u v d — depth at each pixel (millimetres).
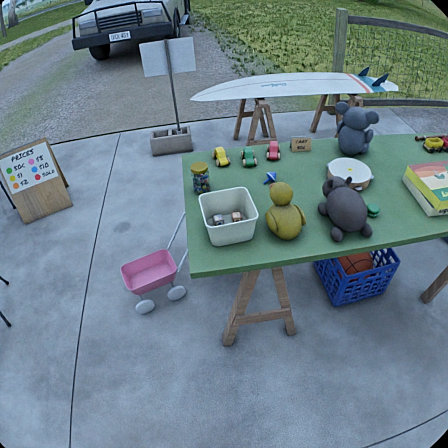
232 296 1871
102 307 1863
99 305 1874
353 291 1663
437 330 1562
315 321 1709
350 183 1290
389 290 1800
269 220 1117
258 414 1375
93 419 1376
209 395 1461
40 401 1429
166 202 2529
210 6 10995
